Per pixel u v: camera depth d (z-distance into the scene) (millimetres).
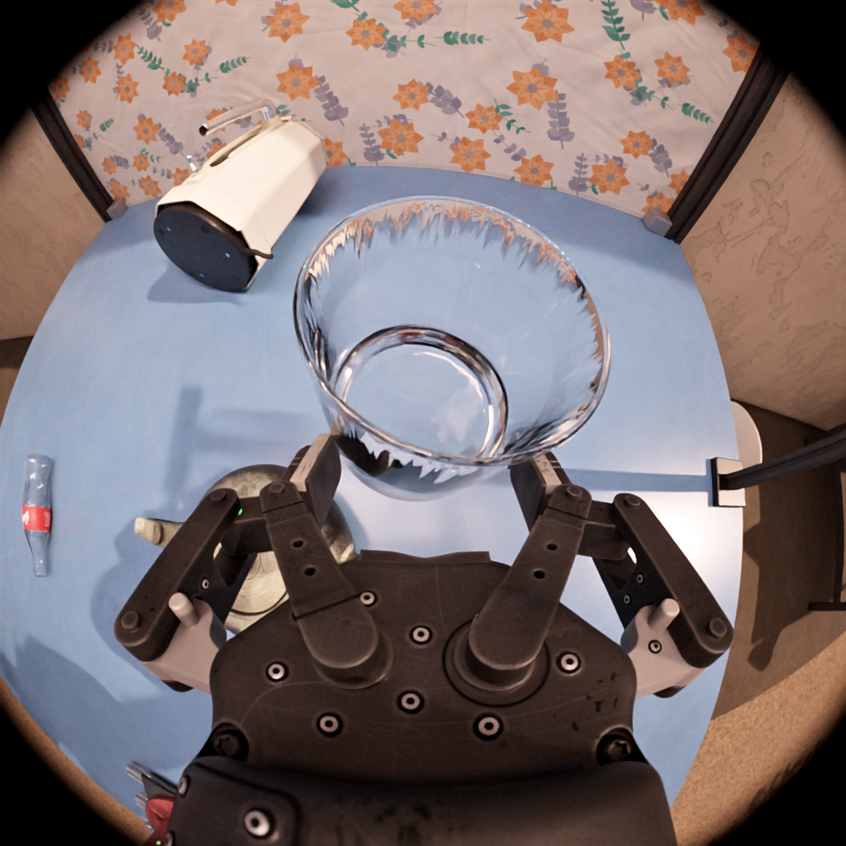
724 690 705
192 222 236
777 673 672
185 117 306
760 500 983
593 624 251
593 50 196
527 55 235
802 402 958
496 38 218
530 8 160
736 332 757
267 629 52
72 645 197
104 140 274
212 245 270
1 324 994
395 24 208
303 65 264
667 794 154
